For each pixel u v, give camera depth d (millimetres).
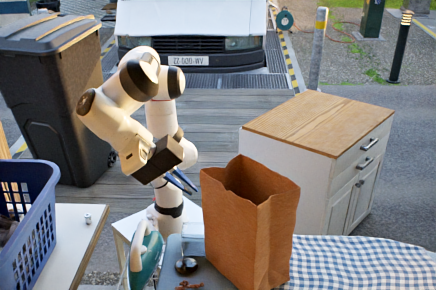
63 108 3005
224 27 5565
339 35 7174
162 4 5754
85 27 2988
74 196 3434
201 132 4342
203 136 4264
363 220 3123
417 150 3953
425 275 1413
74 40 2858
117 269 2749
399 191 3417
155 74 1064
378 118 2641
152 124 1571
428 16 8331
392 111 2722
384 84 5319
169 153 1075
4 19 6237
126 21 5791
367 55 6275
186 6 5686
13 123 4560
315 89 5128
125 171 1042
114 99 1044
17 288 1368
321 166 2363
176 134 1612
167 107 1539
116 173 3712
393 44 6734
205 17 5594
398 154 3898
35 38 2737
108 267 2766
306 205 2557
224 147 4071
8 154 2003
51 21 2995
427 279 1398
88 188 3527
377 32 6919
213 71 5776
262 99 5002
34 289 1369
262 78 5577
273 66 5957
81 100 1002
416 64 5939
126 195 3437
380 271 1430
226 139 4204
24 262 1267
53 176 1396
